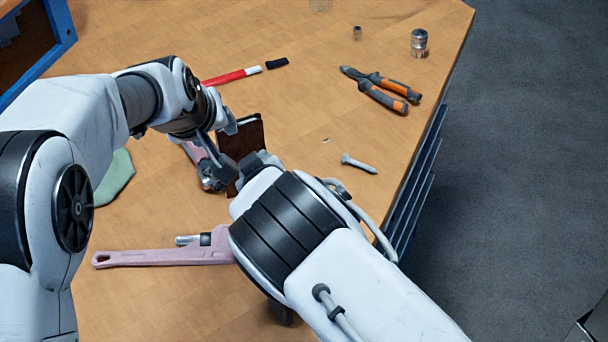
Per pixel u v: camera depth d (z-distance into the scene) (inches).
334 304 16.65
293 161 44.88
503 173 89.39
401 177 43.66
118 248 40.28
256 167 34.76
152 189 43.52
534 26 113.27
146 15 57.69
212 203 42.56
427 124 47.57
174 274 38.90
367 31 54.87
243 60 52.59
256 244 17.93
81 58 53.75
